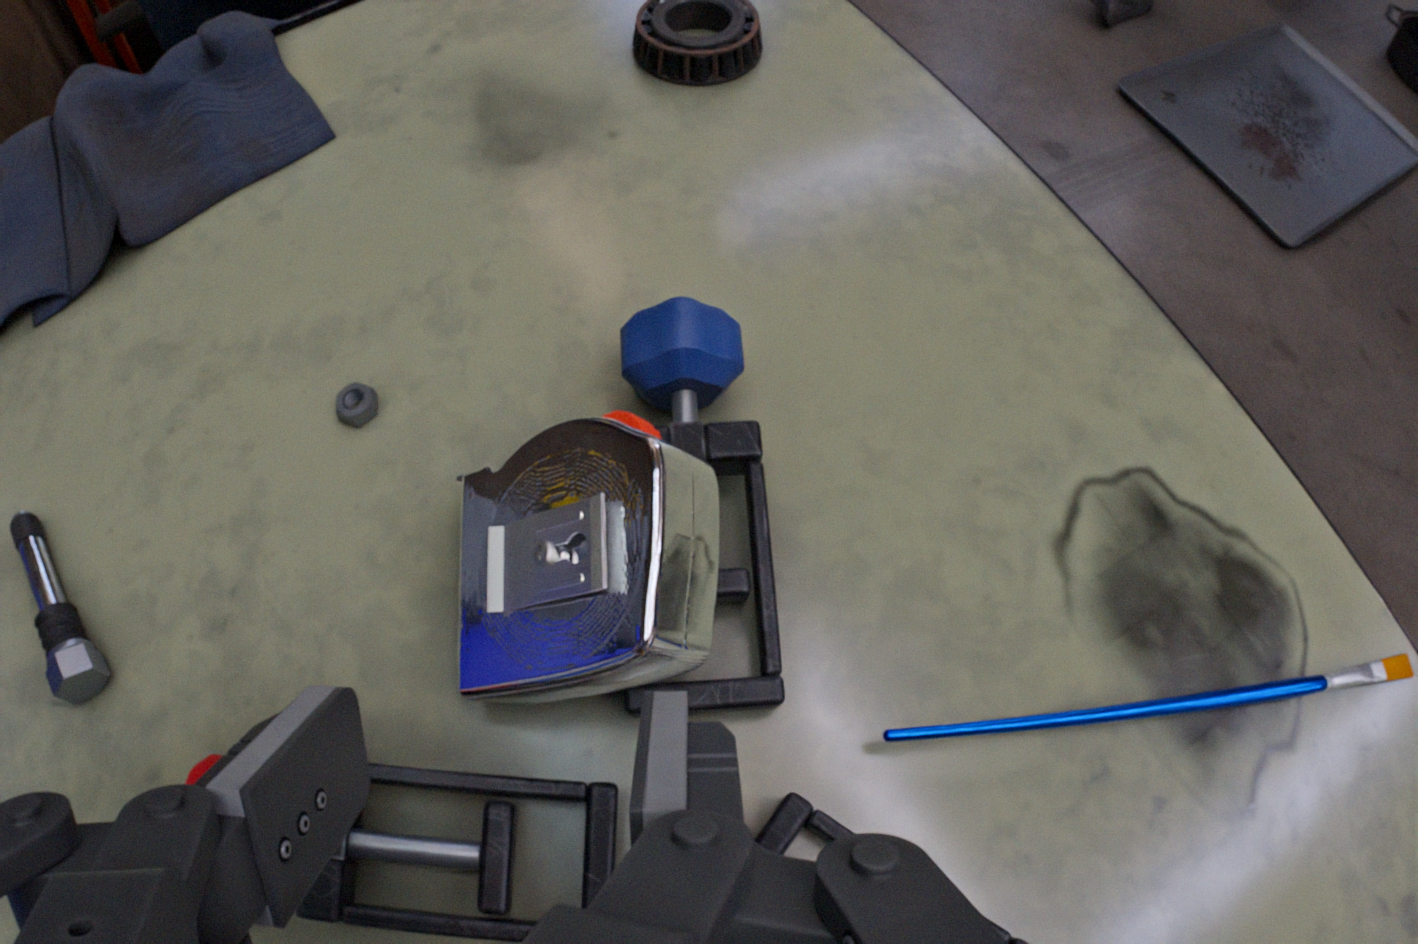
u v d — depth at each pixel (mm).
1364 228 1567
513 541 206
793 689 228
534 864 208
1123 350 276
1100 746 218
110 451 263
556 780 203
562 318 283
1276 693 213
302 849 105
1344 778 208
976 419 264
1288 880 196
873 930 68
